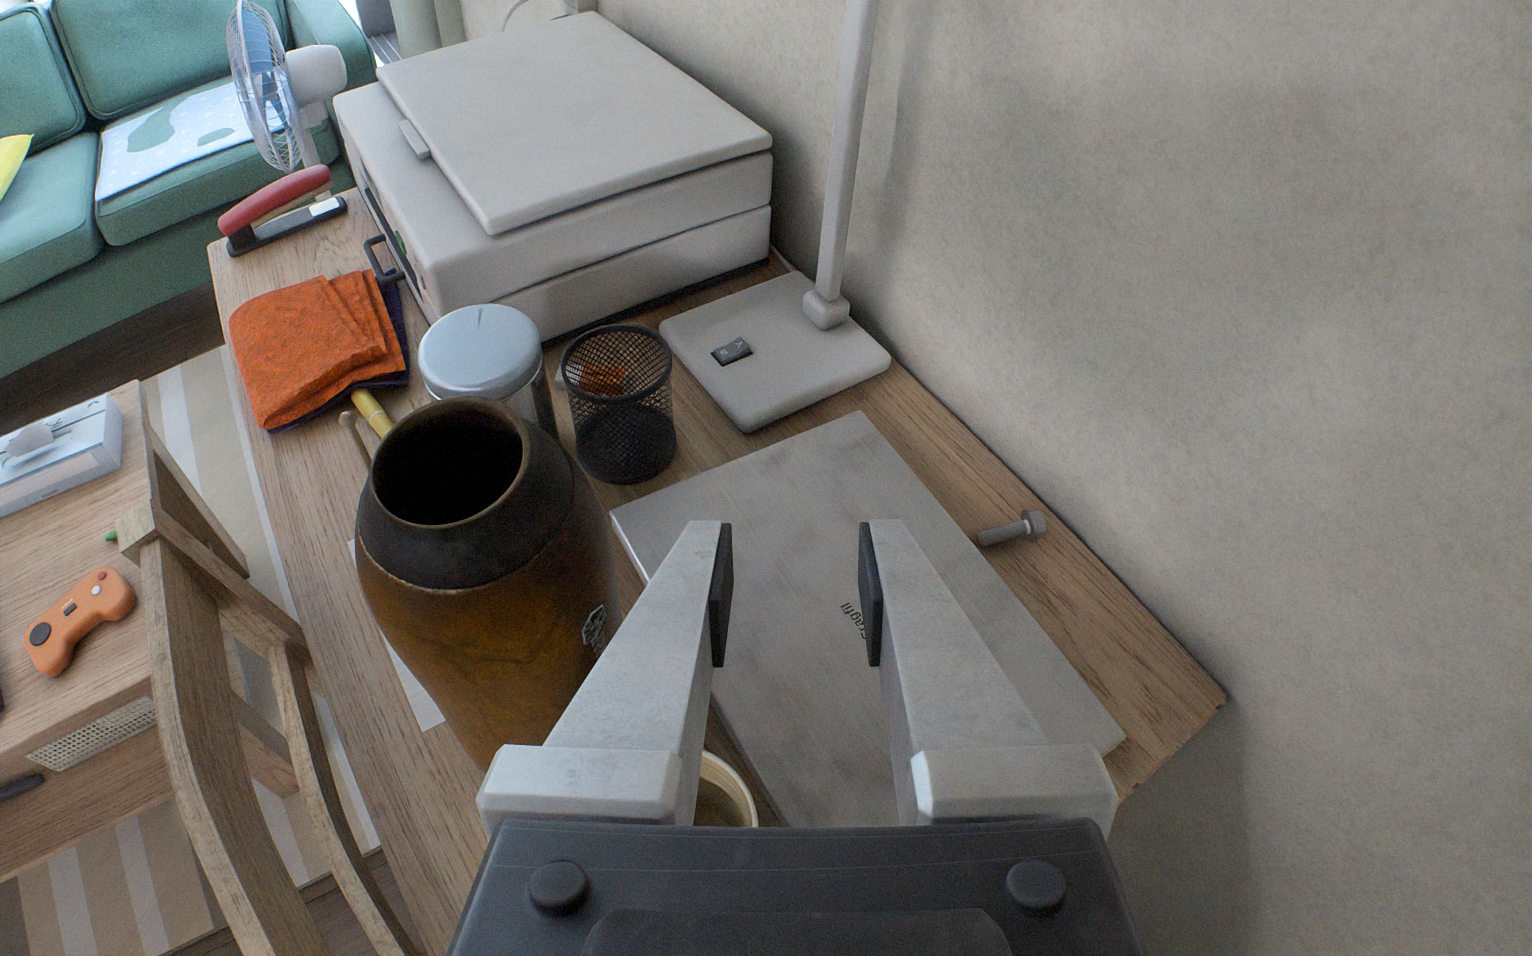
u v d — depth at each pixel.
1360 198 0.341
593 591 0.360
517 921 0.073
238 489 1.508
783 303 0.757
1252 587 0.504
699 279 0.780
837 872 0.079
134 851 1.058
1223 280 0.433
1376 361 0.369
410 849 0.462
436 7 1.429
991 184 0.559
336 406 0.685
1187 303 0.462
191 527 1.231
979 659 0.125
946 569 0.583
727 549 0.165
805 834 0.084
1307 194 0.365
